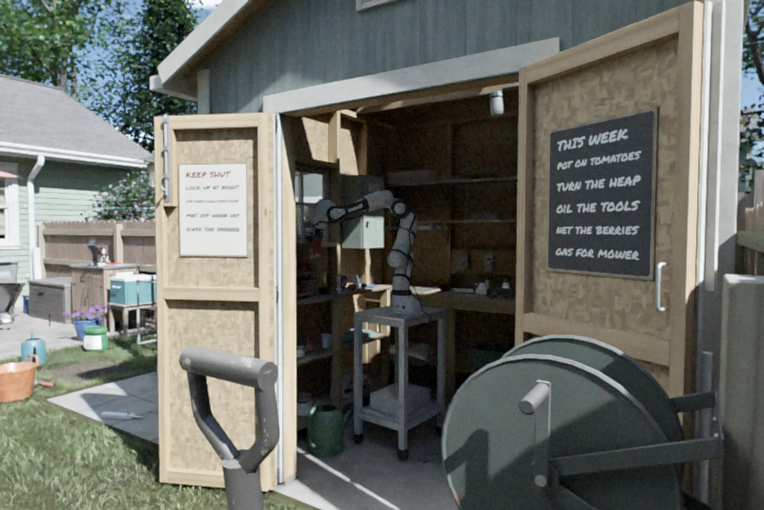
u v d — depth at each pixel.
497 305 3.506
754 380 0.758
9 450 2.900
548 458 0.857
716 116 1.259
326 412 2.978
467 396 0.977
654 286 1.373
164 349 2.565
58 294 7.139
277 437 0.538
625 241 1.439
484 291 3.619
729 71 1.497
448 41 2.011
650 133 1.368
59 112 10.645
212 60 2.792
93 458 2.861
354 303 4.154
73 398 3.954
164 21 18.531
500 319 4.080
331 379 3.583
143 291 6.475
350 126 4.044
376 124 4.210
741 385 0.767
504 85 3.325
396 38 2.142
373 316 2.999
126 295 6.282
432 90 2.087
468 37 1.964
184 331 2.584
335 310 3.375
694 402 0.967
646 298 1.393
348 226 3.798
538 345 1.102
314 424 2.969
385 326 3.896
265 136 2.436
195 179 2.534
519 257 1.764
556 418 0.885
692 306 1.277
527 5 1.835
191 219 2.546
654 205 1.362
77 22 16.562
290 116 2.572
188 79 2.965
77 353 5.314
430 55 2.057
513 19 1.865
